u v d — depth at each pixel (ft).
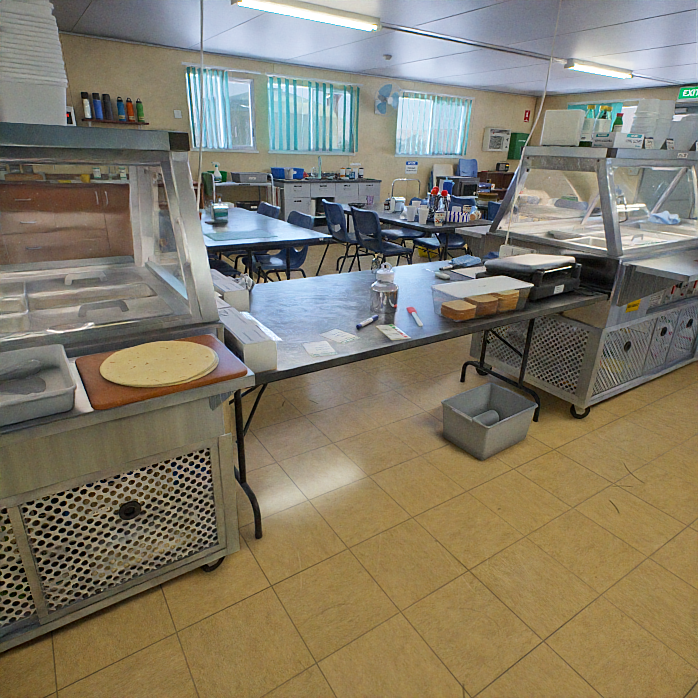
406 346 5.326
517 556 5.686
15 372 3.141
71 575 4.436
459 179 23.531
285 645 4.585
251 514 6.174
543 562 5.619
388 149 25.328
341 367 10.381
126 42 17.673
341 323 5.782
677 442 8.097
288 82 21.140
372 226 14.347
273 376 4.483
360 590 5.174
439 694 4.226
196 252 4.070
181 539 4.693
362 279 7.754
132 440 4.035
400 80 24.377
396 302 6.204
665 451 7.836
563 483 6.977
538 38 15.017
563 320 8.204
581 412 8.605
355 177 24.237
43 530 3.920
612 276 7.362
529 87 26.138
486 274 7.389
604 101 26.397
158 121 19.074
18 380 2.954
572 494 6.759
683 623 4.963
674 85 23.858
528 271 6.781
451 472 7.119
